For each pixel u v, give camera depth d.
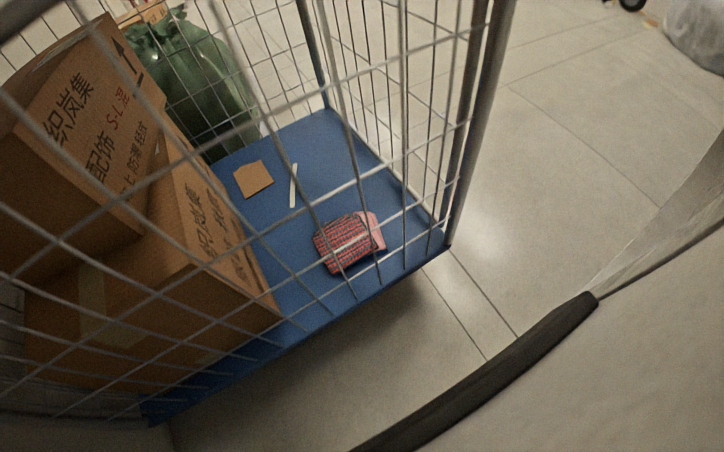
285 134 0.866
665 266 0.248
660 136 0.919
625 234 0.736
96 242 0.312
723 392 0.060
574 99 1.068
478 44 0.272
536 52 1.281
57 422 0.287
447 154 0.971
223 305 0.410
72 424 0.311
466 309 0.695
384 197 0.696
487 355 0.631
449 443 0.250
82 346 0.232
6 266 0.268
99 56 0.325
